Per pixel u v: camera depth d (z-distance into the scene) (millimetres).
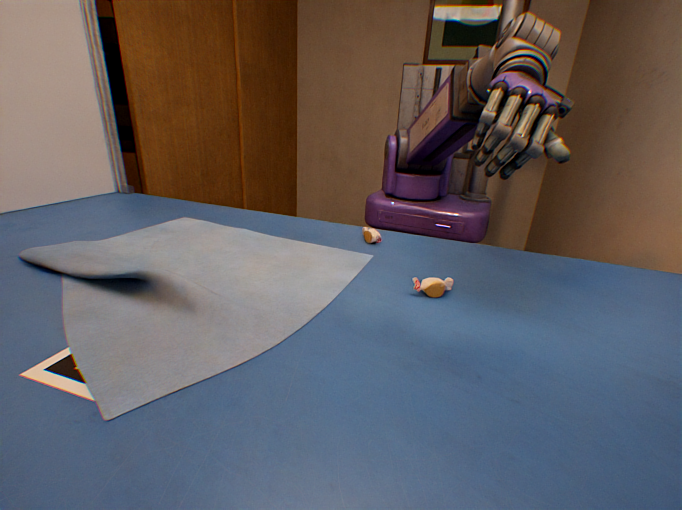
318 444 236
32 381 274
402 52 1882
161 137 1212
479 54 624
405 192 980
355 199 2241
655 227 824
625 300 465
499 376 310
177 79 1241
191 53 1286
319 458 226
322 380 293
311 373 300
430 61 1837
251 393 275
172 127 1253
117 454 221
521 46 450
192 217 706
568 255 1341
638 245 882
